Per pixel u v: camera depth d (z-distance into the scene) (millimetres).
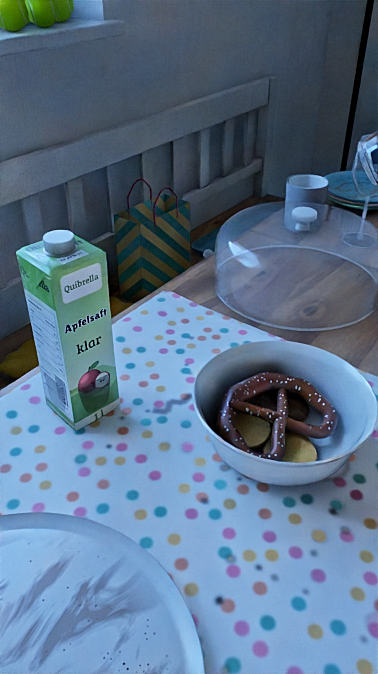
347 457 566
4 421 682
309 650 467
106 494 597
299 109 2149
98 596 493
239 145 1894
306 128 2253
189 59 1534
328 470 562
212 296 925
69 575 509
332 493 598
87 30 1180
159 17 1389
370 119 2176
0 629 469
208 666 457
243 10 1651
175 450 648
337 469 578
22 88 1150
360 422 613
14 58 1112
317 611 494
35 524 551
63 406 664
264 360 693
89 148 1285
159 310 882
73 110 1275
